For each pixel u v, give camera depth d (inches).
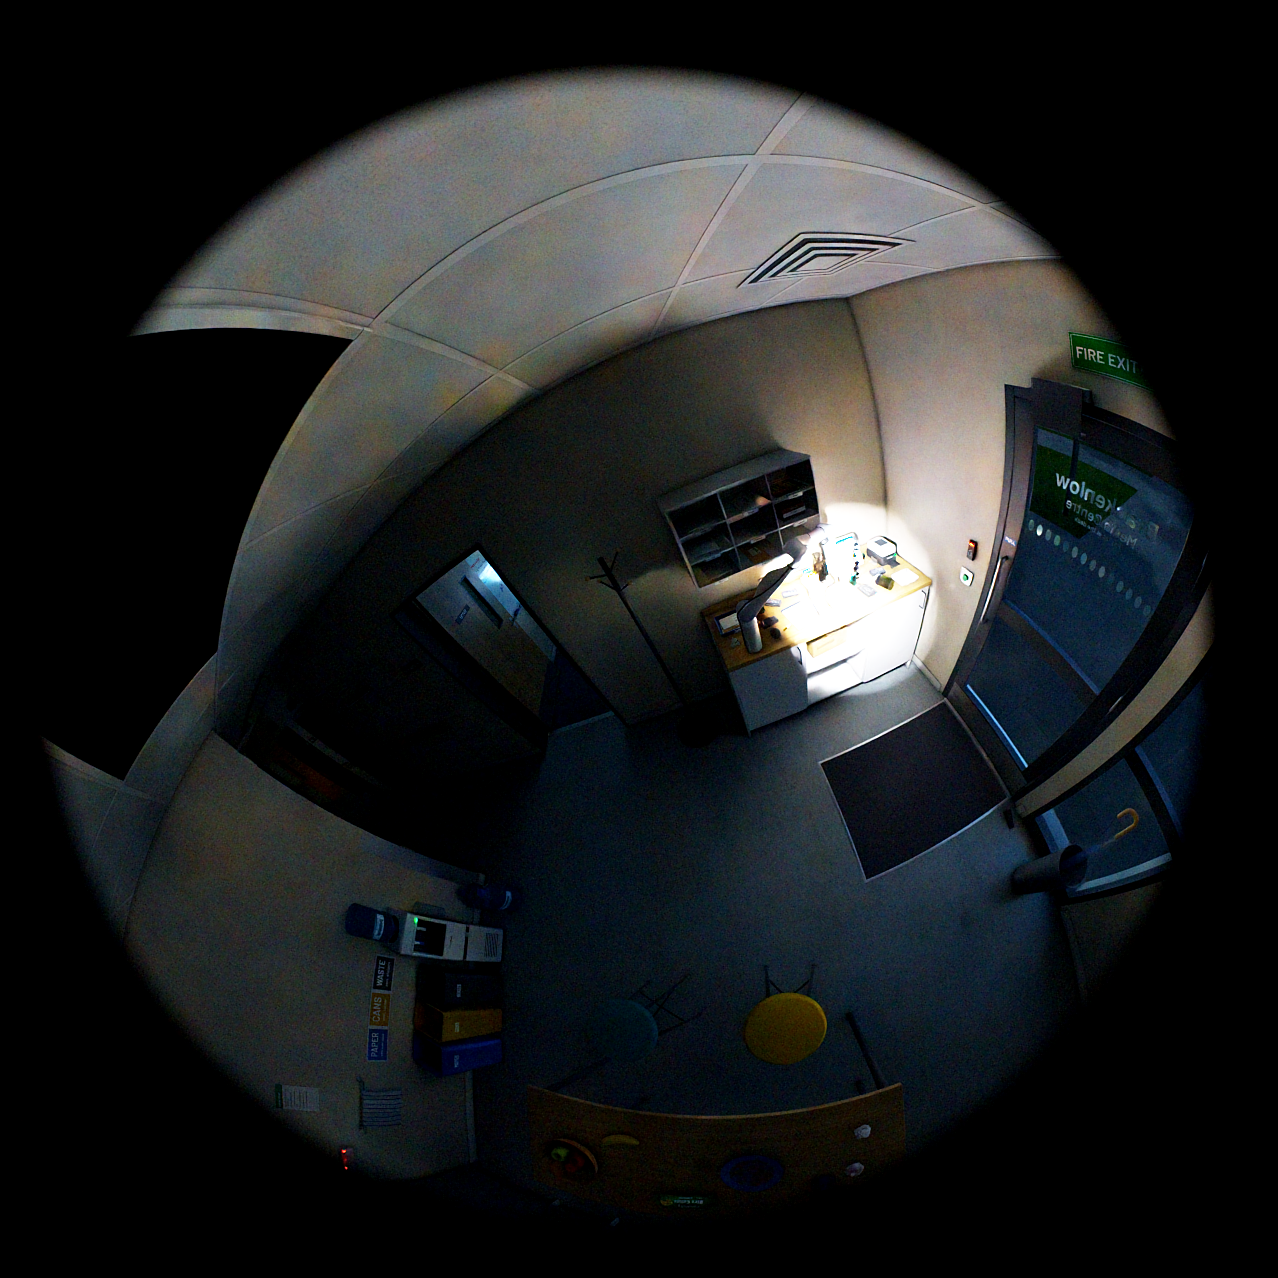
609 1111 11.73
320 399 9.35
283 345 3.79
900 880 41.16
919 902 35.00
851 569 67.62
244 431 5.64
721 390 46.65
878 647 66.79
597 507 63.10
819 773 70.35
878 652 68.07
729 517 54.68
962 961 18.94
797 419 49.47
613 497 61.82
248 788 34.94
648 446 54.75
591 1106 12.64
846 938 39.02
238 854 25.28
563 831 93.91
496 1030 43.43
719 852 68.97
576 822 94.56
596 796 98.91
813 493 51.31
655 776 94.77
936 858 38.97
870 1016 22.49
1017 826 28.66
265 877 28.72
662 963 52.54
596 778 104.34
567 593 77.09
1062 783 18.38
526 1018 47.45
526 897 79.82
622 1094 25.28
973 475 29.23
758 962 44.35
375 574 67.29
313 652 82.53
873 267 12.64
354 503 31.39
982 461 25.58
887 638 64.82
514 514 62.47
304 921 31.15
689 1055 31.33
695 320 34.38
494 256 7.12
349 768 143.11
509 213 4.30
